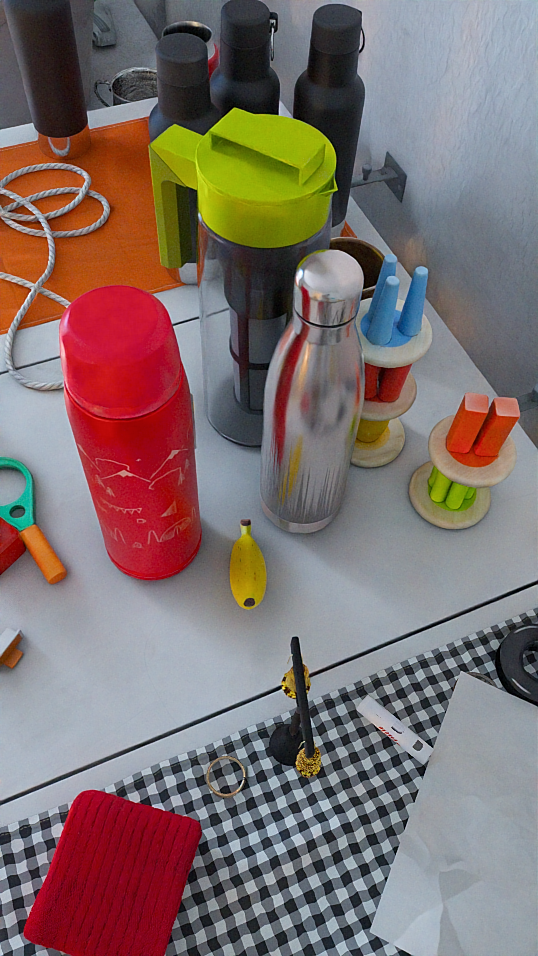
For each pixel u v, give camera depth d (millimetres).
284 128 570
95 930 541
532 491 785
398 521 762
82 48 1297
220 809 615
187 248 705
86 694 661
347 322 533
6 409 820
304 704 514
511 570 737
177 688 666
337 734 649
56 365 855
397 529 757
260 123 573
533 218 891
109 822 571
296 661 528
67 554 731
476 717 657
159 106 763
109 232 972
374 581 726
